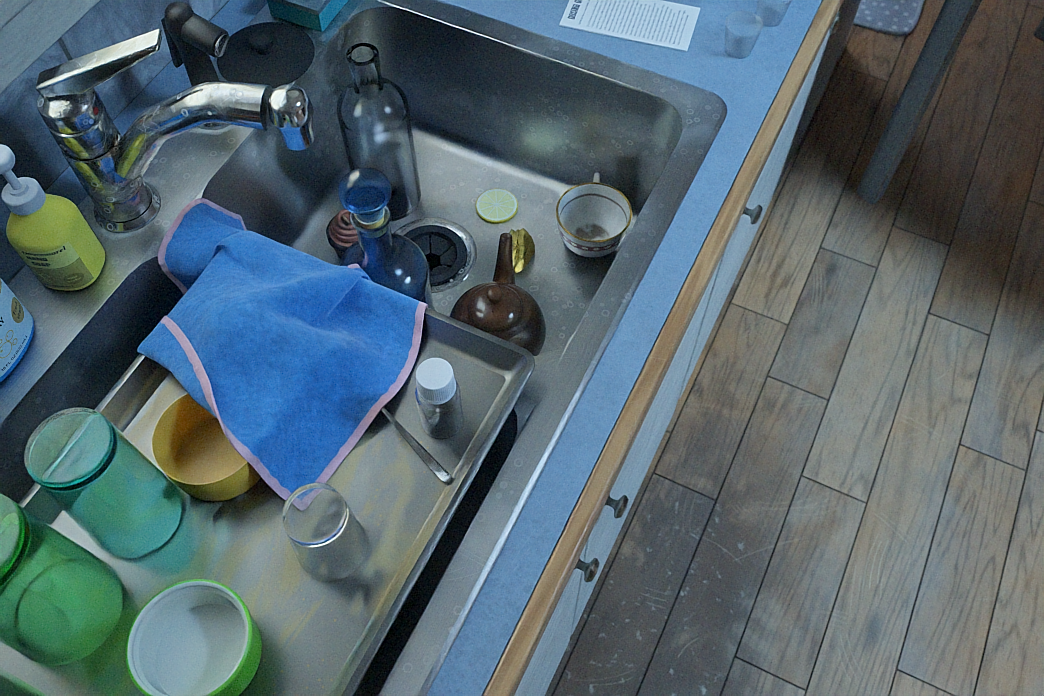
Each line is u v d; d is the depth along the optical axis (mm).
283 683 704
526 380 810
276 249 873
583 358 849
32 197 804
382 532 764
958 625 1630
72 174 970
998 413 1839
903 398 1858
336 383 801
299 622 727
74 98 803
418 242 1162
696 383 1878
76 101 804
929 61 1768
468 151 1221
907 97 1856
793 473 1777
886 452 1799
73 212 846
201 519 771
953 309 1964
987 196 2118
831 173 2156
